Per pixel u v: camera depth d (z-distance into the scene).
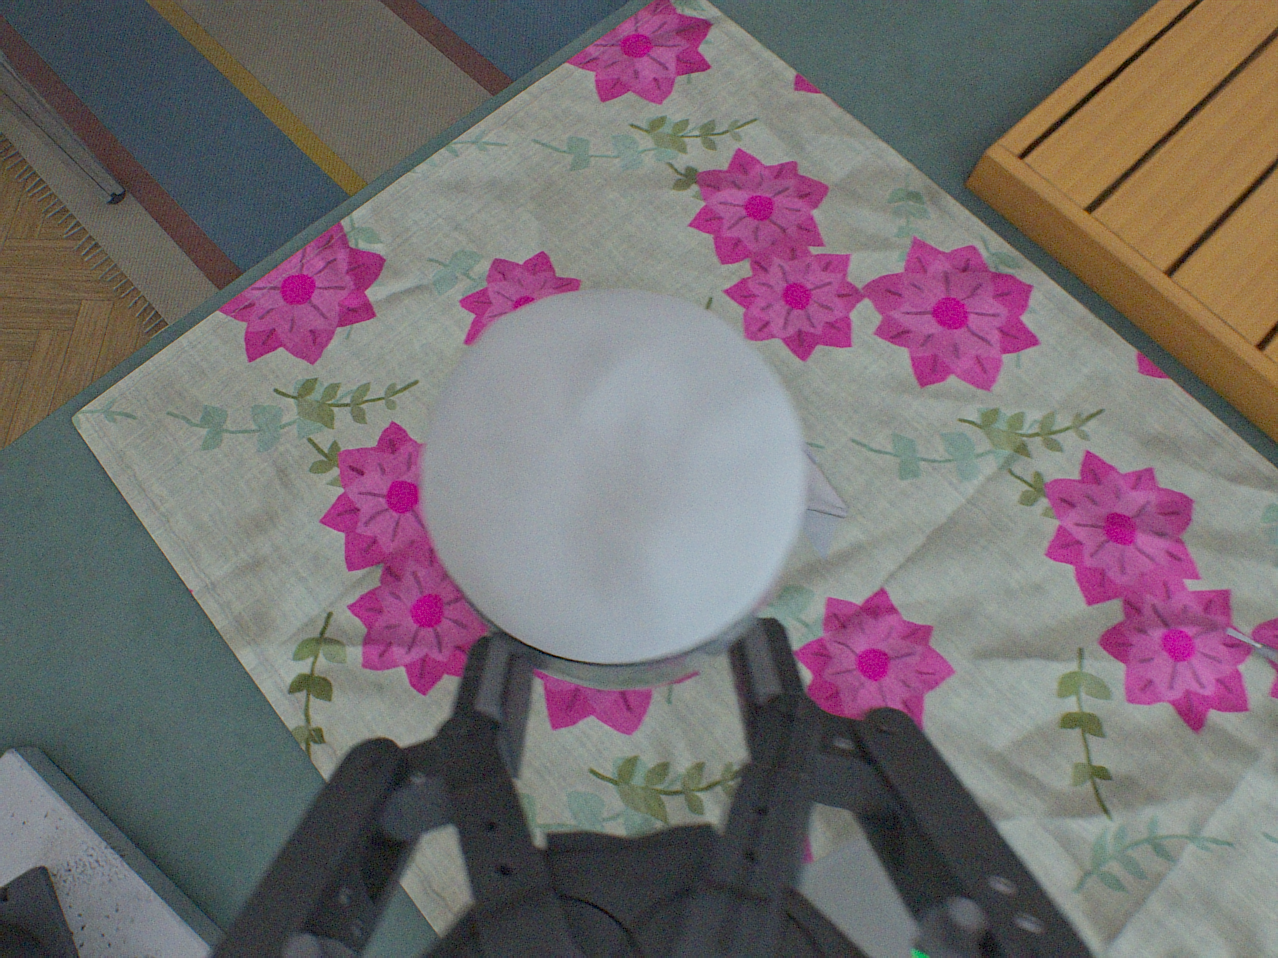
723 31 0.444
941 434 0.367
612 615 0.105
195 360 0.383
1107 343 0.381
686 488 0.104
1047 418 0.369
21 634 0.344
